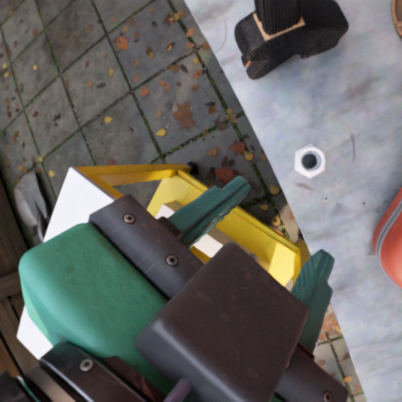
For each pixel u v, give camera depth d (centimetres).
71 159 143.4
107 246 8.4
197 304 6.1
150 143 127.2
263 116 30.1
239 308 6.5
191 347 5.4
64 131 142.8
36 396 5.1
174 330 5.4
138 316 7.4
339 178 28.5
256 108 30.2
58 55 138.5
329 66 27.1
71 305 6.8
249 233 95.6
